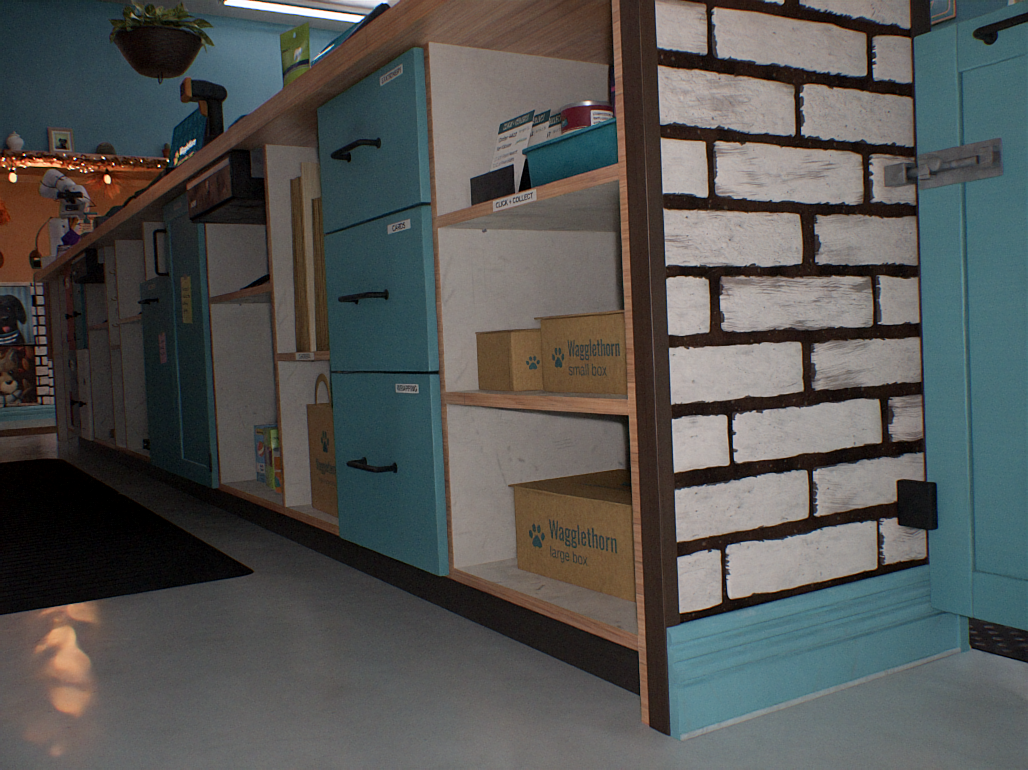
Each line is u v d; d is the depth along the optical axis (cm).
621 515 129.2
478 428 154.7
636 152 108.6
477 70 154.0
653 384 108.5
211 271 265.2
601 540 132.9
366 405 173.1
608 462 167.7
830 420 123.4
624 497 132.5
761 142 117.6
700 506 112.8
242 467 270.0
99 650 152.5
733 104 114.6
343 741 112.7
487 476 155.6
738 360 115.3
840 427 124.3
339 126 176.1
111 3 823.3
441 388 152.5
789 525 120.6
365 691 128.9
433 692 127.3
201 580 195.4
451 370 152.2
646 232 108.0
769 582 118.3
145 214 315.5
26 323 790.7
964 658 131.0
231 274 268.0
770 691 115.7
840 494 124.4
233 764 107.8
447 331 151.7
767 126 117.5
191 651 149.8
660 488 108.9
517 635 147.2
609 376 125.2
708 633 111.6
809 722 112.1
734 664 112.5
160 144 844.3
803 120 120.7
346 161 174.3
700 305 112.3
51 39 800.2
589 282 165.3
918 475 132.2
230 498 277.8
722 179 114.0
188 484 319.8
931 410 126.3
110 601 183.2
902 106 130.1
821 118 122.2
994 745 103.8
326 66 169.5
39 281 554.4
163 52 414.4
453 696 125.5
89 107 815.3
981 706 114.4
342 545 206.1
